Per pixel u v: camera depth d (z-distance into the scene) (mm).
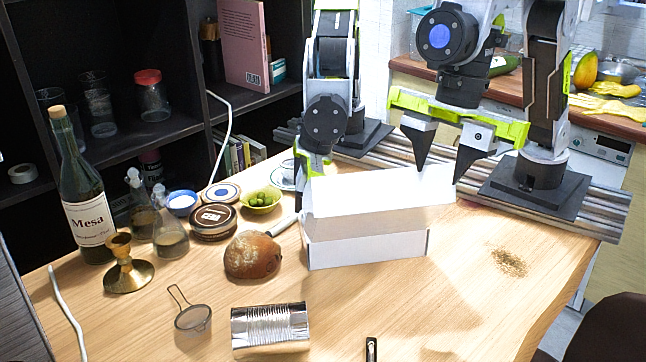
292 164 1192
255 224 1051
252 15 1293
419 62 2256
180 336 811
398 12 2211
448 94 639
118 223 1402
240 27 1338
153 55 1303
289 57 1448
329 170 1222
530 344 788
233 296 882
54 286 900
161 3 1173
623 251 1890
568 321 2169
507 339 790
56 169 1036
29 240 1421
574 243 976
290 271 931
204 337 808
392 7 2170
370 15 2268
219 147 1391
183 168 1444
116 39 1384
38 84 1288
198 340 804
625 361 985
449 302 857
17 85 949
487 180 1100
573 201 1027
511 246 973
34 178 1048
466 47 568
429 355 769
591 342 1029
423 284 894
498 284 889
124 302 876
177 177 1499
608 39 2193
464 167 660
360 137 1248
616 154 1816
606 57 2151
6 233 1370
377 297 871
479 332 803
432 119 683
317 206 754
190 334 788
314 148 813
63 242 1229
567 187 1043
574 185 1048
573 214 991
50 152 1015
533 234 1001
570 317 2187
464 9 590
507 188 1053
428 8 2179
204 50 1432
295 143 845
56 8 1253
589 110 1806
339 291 885
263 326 735
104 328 829
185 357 777
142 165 1477
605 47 2214
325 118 726
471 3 584
